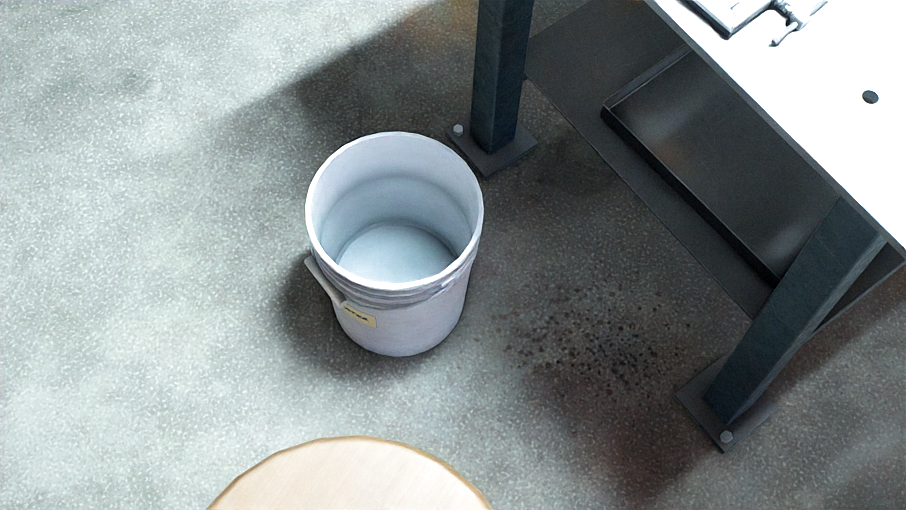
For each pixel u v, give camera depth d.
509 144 2.011
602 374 1.838
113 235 1.925
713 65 1.073
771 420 1.812
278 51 2.100
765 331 1.513
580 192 1.986
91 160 1.988
